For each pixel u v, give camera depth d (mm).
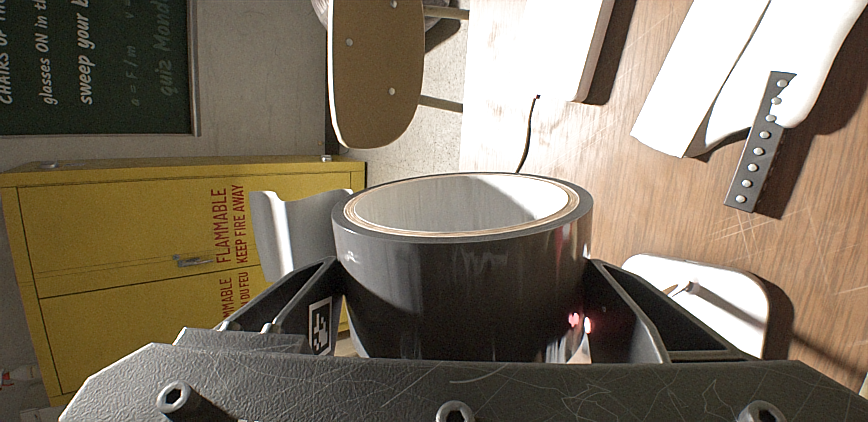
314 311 102
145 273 1618
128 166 1528
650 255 243
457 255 92
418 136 1750
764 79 183
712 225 219
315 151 2450
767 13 182
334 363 51
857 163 161
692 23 212
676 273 227
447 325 98
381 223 159
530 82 301
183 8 1828
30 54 1492
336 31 550
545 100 312
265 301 104
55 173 1346
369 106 592
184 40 1865
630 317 85
